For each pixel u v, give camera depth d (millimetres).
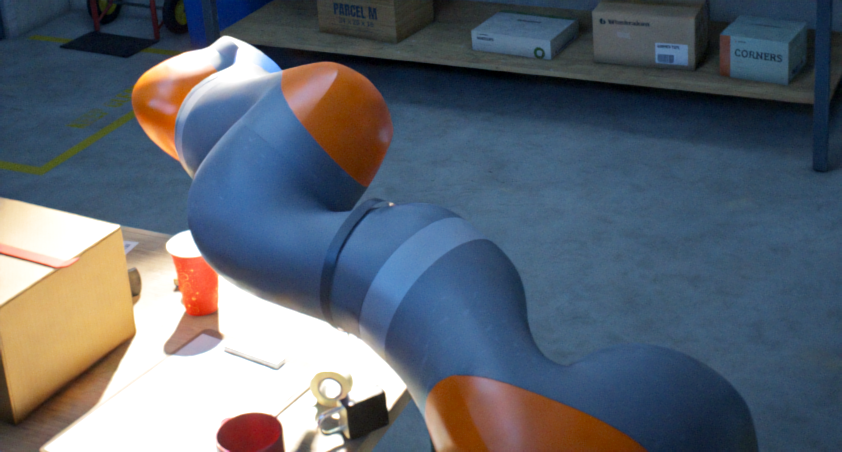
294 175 1188
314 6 5216
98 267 1852
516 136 4444
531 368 988
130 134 4692
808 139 4262
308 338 1894
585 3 4974
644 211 3878
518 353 1002
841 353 3137
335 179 1202
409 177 4204
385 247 1101
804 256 3572
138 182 4310
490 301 1047
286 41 4849
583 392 961
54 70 5375
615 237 3743
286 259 1143
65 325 1806
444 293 1058
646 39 4327
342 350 1858
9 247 1839
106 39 5679
